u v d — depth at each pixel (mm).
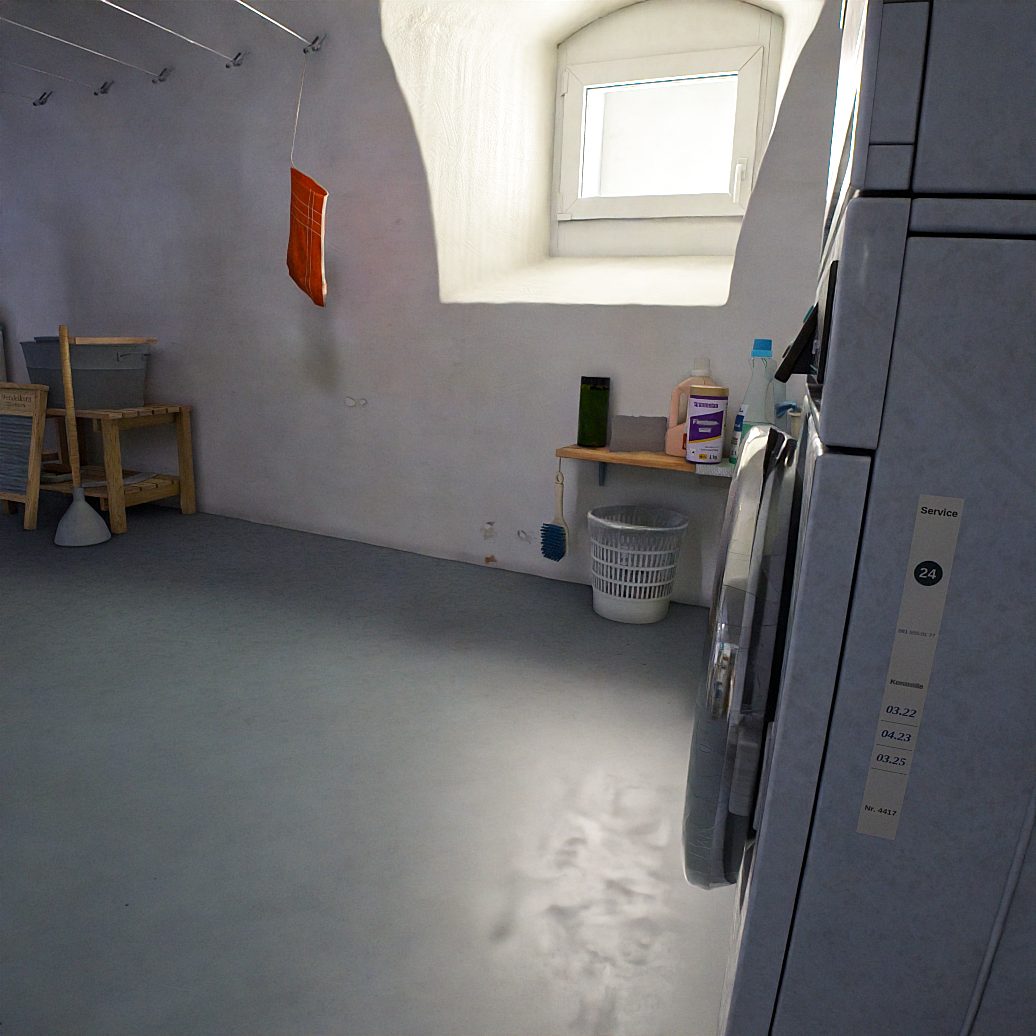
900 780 422
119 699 1550
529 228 2656
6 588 2162
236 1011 838
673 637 2017
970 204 349
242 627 1964
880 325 375
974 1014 434
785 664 448
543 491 2433
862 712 422
